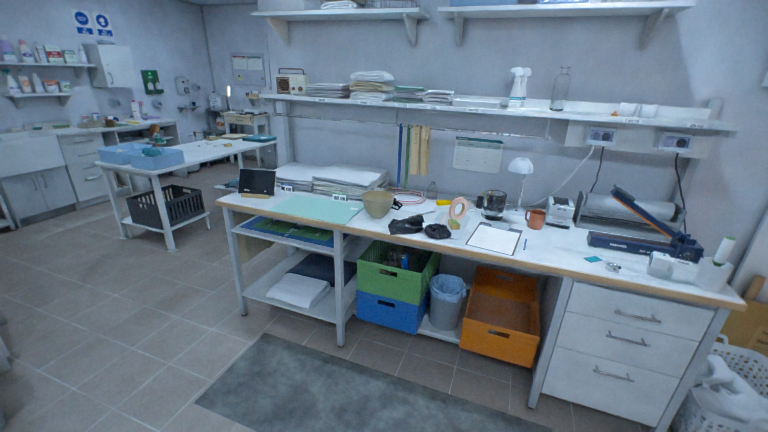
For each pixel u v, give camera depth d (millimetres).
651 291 1389
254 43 5659
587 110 1839
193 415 1759
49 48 3933
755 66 1600
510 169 1764
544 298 2190
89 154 4059
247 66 5853
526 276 2307
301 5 2020
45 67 4030
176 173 5460
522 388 1978
